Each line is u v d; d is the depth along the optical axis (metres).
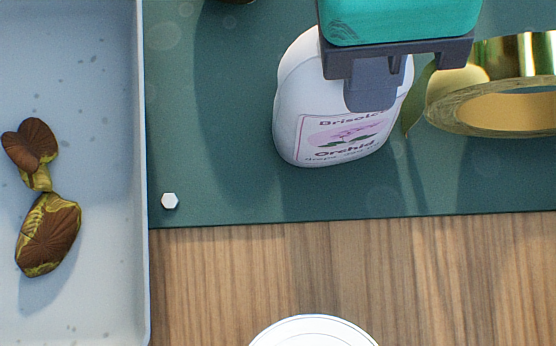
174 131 0.571
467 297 0.557
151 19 0.585
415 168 0.569
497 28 0.587
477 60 0.484
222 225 0.561
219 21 0.585
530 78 0.474
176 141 0.570
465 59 0.340
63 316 0.547
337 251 0.561
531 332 0.554
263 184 0.565
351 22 0.312
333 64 0.336
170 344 0.549
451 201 0.565
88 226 0.558
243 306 0.554
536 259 0.562
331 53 0.330
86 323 0.546
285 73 0.464
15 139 0.557
